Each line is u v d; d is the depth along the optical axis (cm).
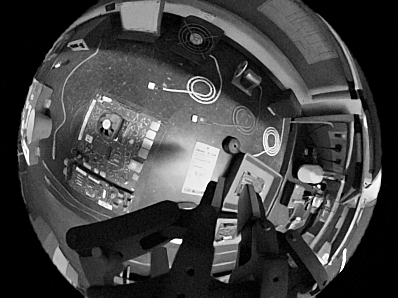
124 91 16.5
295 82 19.0
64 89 9.9
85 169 15.1
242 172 26.2
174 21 16.3
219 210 5.6
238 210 7.9
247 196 7.0
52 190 10.3
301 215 52.5
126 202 17.3
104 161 15.4
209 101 22.2
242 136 25.7
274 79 29.0
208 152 23.1
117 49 13.7
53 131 10.3
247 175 26.5
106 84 14.8
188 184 22.4
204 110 22.1
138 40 14.5
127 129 16.4
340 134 17.7
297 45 11.7
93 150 14.5
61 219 48.7
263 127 27.9
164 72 18.5
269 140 29.2
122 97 16.6
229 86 23.4
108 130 13.7
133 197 17.7
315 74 15.6
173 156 21.0
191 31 12.6
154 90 18.5
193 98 20.9
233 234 27.9
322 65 10.8
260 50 16.3
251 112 25.7
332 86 13.2
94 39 8.6
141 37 14.4
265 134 28.4
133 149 17.0
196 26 11.9
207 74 21.4
